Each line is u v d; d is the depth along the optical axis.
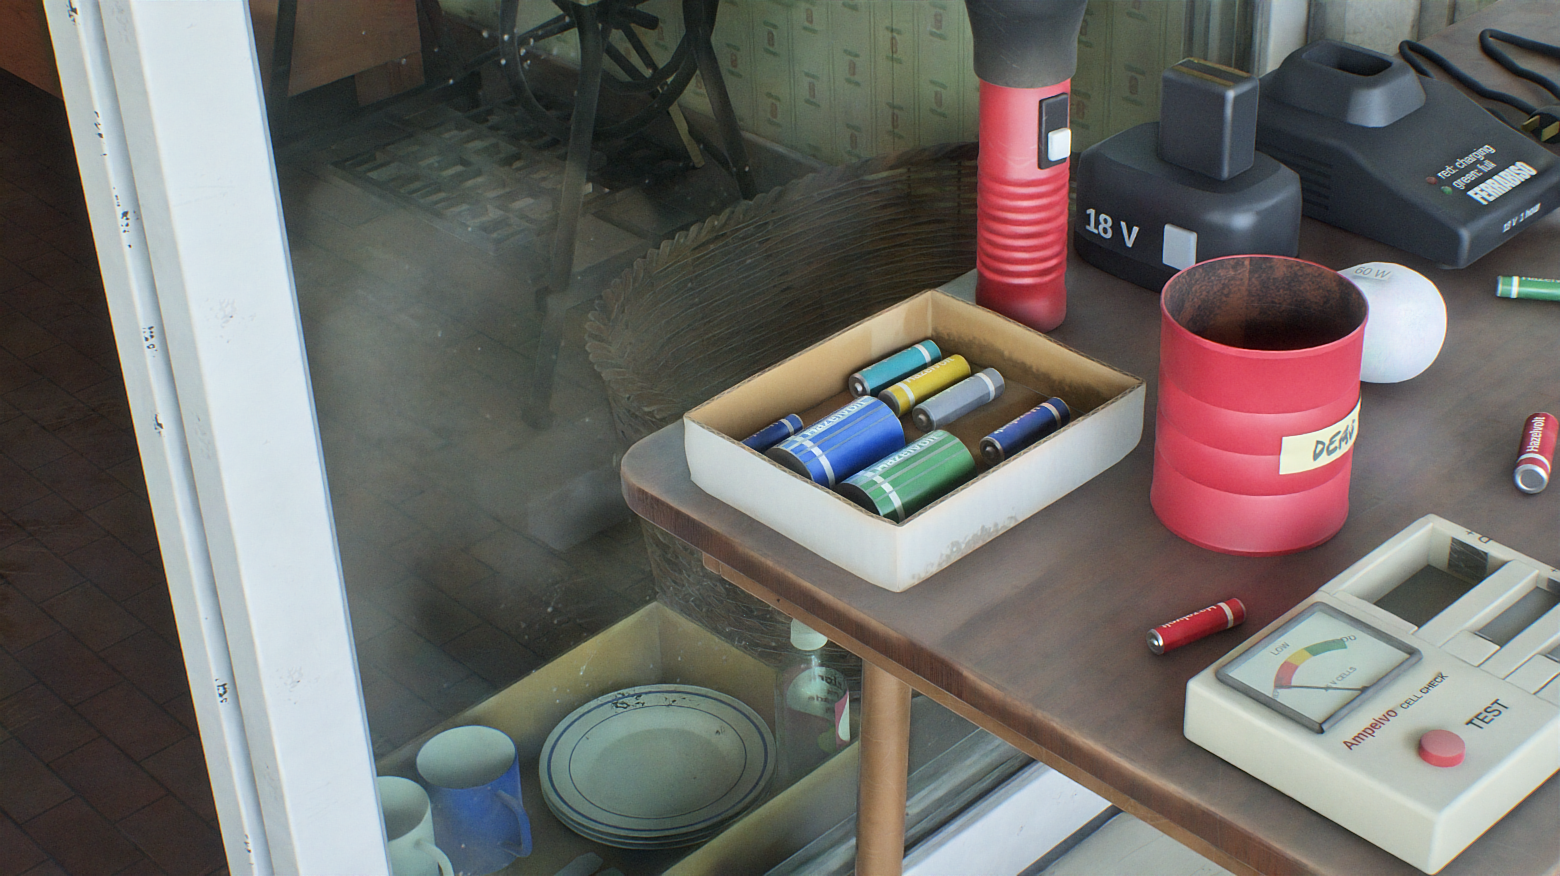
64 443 2.504
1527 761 0.832
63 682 2.139
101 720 2.089
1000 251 1.134
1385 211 1.203
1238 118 1.143
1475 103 1.257
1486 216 1.184
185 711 2.095
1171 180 1.160
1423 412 1.081
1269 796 0.856
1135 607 0.959
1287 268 1.004
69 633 2.205
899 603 0.968
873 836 1.185
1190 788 0.861
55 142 3.190
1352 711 0.847
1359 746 0.832
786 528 1.008
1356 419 0.986
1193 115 1.153
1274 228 1.158
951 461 1.000
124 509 2.387
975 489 0.983
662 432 1.092
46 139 3.200
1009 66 1.079
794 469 1.005
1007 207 1.119
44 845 1.947
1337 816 0.835
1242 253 1.150
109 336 2.706
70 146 3.176
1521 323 1.149
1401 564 0.944
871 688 1.144
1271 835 0.838
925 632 0.950
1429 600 0.939
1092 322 1.167
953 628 0.952
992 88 1.094
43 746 2.060
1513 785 0.832
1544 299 1.165
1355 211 1.218
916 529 0.963
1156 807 0.873
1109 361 1.133
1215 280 1.008
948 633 0.949
